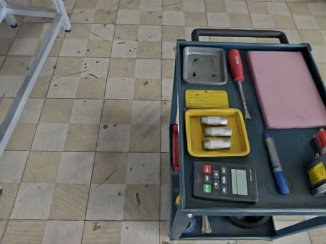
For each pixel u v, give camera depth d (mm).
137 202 1056
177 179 974
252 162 536
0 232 982
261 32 722
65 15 1499
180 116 557
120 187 1086
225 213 461
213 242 985
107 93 1346
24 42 1527
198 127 574
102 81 1387
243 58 695
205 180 486
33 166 1123
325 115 583
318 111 588
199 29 718
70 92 1342
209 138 560
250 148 553
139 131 1232
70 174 1110
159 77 1416
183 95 623
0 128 1061
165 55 1506
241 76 629
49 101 1307
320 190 472
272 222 878
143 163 1146
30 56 1468
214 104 610
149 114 1285
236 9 1759
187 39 1584
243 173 497
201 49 686
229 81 651
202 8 1752
